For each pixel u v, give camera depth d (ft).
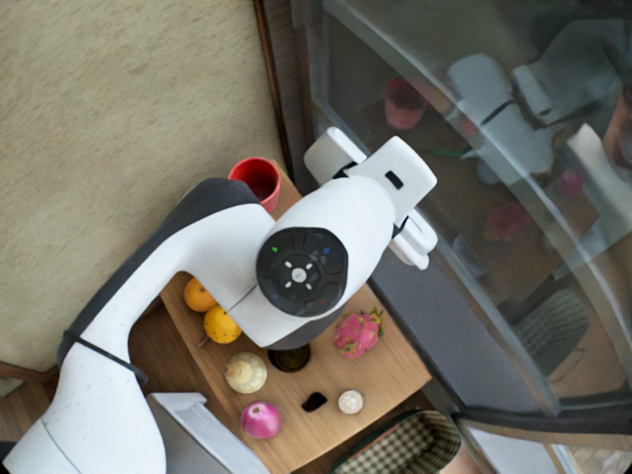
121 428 0.737
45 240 2.334
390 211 1.240
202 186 1.178
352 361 2.465
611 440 1.062
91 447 0.656
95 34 1.477
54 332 3.313
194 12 1.768
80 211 2.397
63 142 1.864
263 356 2.491
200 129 2.563
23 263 2.303
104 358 0.825
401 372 2.425
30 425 3.633
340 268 0.909
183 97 2.234
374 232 1.046
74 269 2.827
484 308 2.106
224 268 1.133
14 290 2.408
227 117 2.631
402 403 3.885
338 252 0.911
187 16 1.763
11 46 1.114
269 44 2.237
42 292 2.722
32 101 1.482
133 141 2.255
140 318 4.285
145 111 2.128
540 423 1.932
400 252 1.531
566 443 1.522
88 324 0.861
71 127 1.830
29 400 3.791
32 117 1.558
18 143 1.595
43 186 1.981
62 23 1.265
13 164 1.663
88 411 0.715
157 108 2.172
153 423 0.849
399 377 2.414
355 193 1.124
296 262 0.922
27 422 3.645
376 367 2.445
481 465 3.522
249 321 1.148
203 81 2.228
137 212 2.836
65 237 2.475
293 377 2.437
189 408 3.461
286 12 2.041
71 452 0.616
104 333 0.865
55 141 1.813
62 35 1.324
